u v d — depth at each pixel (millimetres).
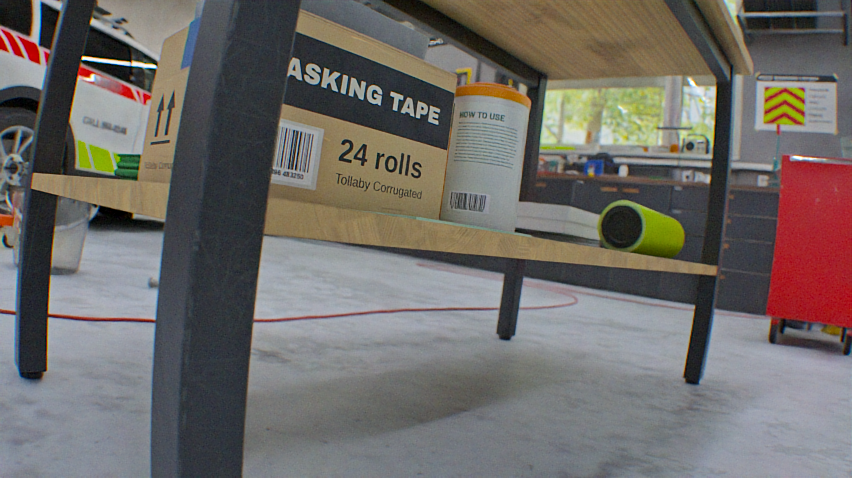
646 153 4922
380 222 384
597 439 823
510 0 1147
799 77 3994
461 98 684
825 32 3686
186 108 301
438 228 432
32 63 2462
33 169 651
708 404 1080
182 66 505
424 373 1128
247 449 624
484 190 666
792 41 4035
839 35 3755
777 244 2159
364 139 520
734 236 3820
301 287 2208
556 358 1445
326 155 490
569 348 1616
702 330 1259
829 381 1375
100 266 1857
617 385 1201
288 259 3451
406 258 5487
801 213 2097
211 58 287
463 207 670
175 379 282
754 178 4230
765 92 4193
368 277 3023
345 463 635
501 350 1472
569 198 4762
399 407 883
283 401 824
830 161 1968
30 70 2455
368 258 4677
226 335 297
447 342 1493
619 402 1056
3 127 2354
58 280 1432
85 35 682
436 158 593
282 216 322
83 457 497
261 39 295
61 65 662
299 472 588
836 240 1985
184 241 285
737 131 4521
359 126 514
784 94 4081
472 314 2108
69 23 660
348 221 361
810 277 2049
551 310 2566
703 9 1001
